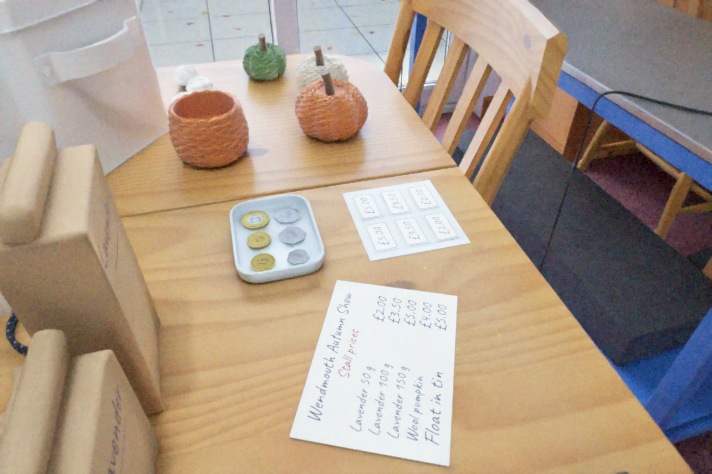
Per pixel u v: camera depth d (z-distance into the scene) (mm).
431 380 367
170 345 393
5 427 229
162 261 465
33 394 220
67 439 225
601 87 860
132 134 597
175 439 334
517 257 469
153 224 507
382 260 466
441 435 335
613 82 865
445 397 356
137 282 344
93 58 497
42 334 244
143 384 324
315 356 383
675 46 995
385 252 474
